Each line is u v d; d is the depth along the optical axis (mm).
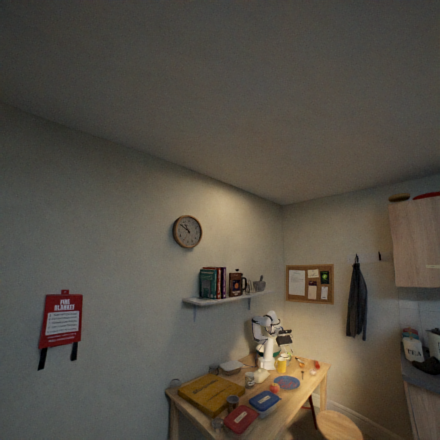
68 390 857
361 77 714
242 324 1868
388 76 694
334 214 2193
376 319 1672
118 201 1234
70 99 837
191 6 506
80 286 992
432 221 1299
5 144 826
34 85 751
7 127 838
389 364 1517
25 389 763
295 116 1018
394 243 1474
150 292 1296
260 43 619
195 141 1289
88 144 1120
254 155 1460
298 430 1560
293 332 2255
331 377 1821
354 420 1596
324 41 590
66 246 974
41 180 917
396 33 553
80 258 1019
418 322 1438
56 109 892
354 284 1801
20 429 741
